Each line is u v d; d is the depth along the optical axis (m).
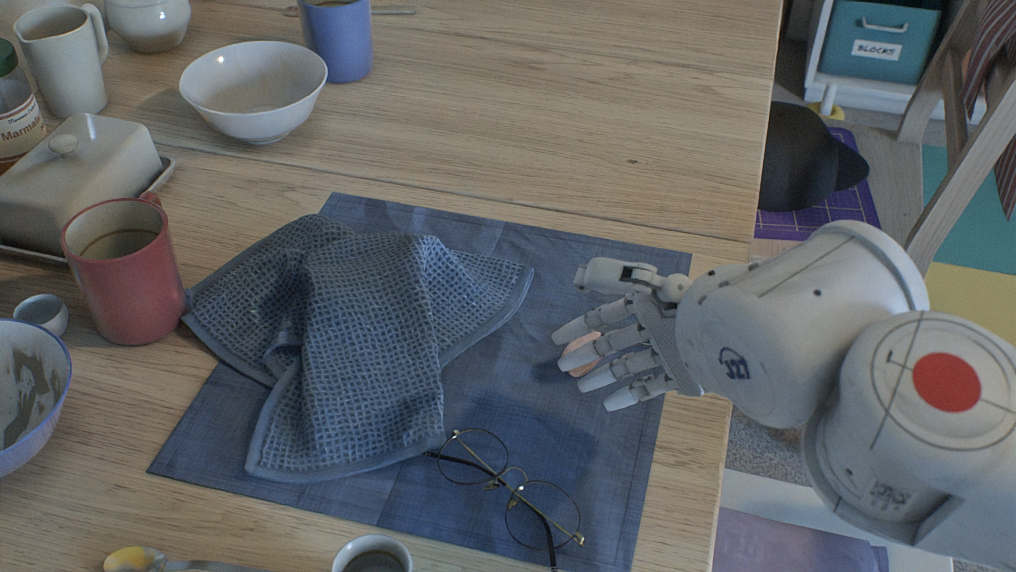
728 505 1.050
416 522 0.686
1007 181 1.258
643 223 0.941
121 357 0.802
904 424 0.424
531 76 1.140
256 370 0.787
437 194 0.969
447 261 0.848
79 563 0.662
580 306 0.852
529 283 0.868
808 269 0.484
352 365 0.770
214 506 0.696
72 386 0.778
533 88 1.120
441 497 0.702
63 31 1.057
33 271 0.879
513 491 0.685
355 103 1.092
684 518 0.693
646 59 1.174
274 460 0.720
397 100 1.098
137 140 0.933
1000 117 1.150
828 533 0.926
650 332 0.647
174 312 0.812
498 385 0.783
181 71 1.139
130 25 1.126
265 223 0.933
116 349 0.809
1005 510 0.420
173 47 1.175
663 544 0.677
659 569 0.663
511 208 0.954
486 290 0.848
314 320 0.788
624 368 0.710
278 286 0.850
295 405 0.758
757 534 0.922
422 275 0.812
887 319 0.456
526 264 0.892
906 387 0.433
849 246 0.491
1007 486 0.416
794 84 2.579
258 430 0.735
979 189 2.235
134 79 1.125
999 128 1.159
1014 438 0.421
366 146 1.030
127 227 0.818
